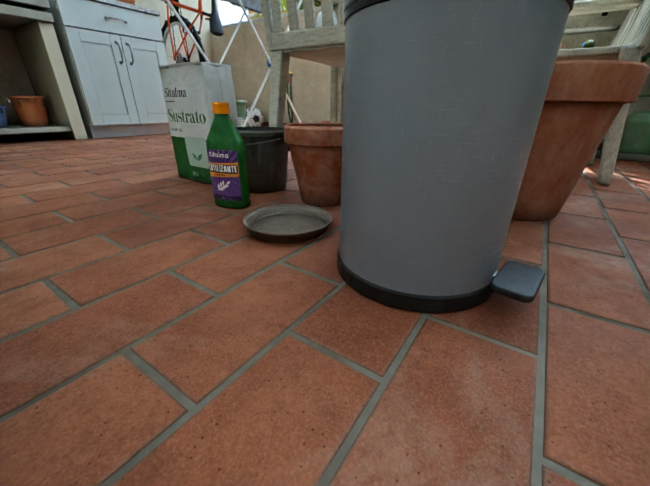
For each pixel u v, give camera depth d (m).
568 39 1.775
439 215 0.339
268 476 0.219
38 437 0.242
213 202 0.833
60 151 1.646
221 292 0.435
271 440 0.242
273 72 1.054
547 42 0.286
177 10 2.660
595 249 0.578
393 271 0.384
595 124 0.598
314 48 0.958
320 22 0.977
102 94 2.192
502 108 0.295
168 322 0.374
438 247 0.355
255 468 0.223
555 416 0.264
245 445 0.238
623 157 1.580
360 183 0.376
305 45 0.961
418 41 0.281
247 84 3.234
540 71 0.296
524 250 0.570
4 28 2.057
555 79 0.549
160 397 0.276
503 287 0.371
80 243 0.576
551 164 0.638
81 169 1.211
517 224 0.697
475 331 0.364
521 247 0.582
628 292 0.444
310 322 0.374
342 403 0.273
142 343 0.338
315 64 2.719
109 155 1.540
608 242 0.609
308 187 0.785
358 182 0.379
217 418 0.259
